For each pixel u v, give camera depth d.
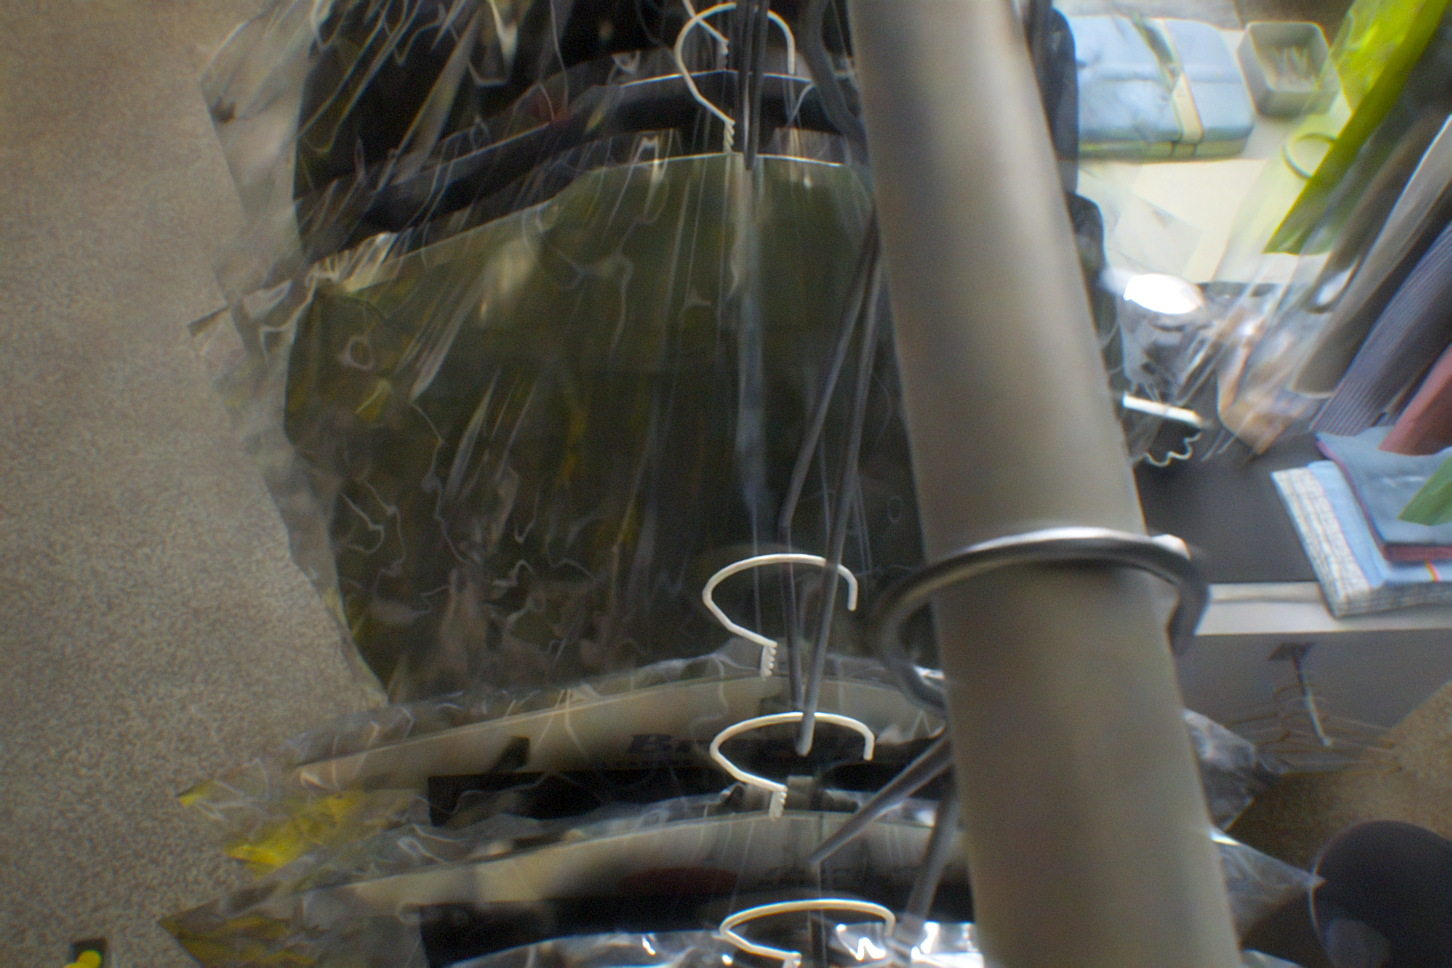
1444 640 1.628
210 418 2.294
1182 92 1.932
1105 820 0.144
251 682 2.056
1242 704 1.778
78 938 1.860
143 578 2.140
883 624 0.171
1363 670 1.697
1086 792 0.146
